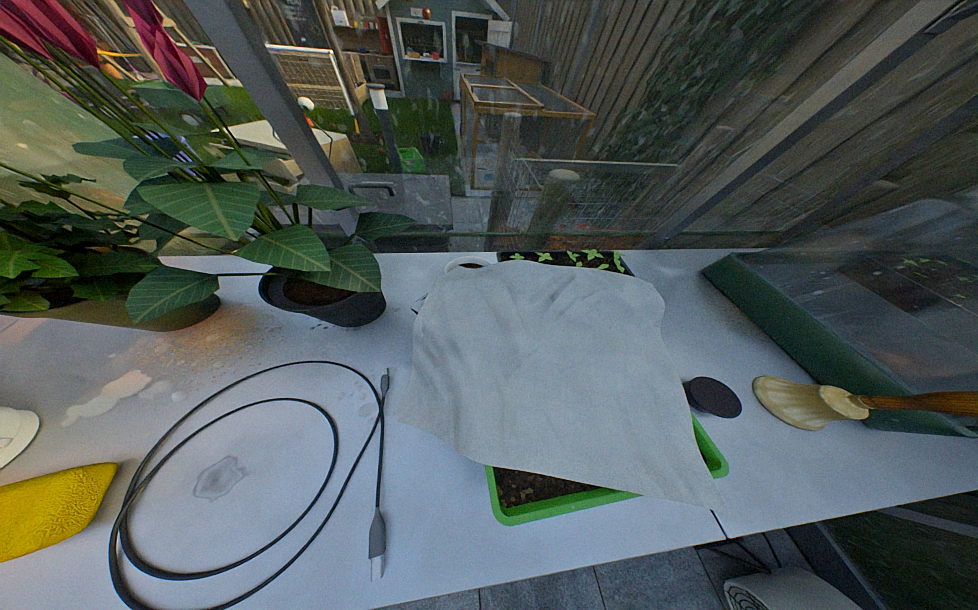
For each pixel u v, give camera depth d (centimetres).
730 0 90.3
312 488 21.0
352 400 26.1
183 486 20.5
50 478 17.8
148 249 61.3
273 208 156.5
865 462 25.6
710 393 27.5
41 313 20.2
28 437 21.6
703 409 27.2
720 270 42.0
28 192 44.5
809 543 72.9
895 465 25.6
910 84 61.4
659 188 109.3
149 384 25.7
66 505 17.5
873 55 23.6
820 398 25.5
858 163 69.9
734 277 40.0
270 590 17.2
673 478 19.7
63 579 16.8
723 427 27.0
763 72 86.0
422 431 24.6
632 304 30.5
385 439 23.9
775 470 24.5
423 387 26.6
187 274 16.3
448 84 452.8
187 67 8.8
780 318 34.7
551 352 27.0
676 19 111.3
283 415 24.6
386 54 475.4
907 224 53.8
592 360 27.1
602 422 23.1
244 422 24.0
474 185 223.7
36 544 16.0
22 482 17.7
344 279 18.2
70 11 409.8
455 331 24.7
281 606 16.7
